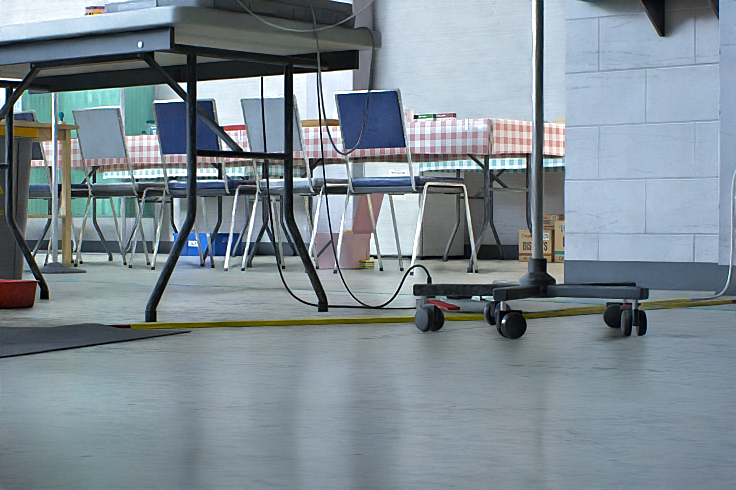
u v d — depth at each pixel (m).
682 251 6.033
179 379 2.531
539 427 1.936
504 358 2.937
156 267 9.153
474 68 11.517
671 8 6.052
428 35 11.771
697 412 2.093
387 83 12.013
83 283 6.653
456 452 1.723
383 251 11.304
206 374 2.616
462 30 11.580
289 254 12.634
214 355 2.997
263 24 4.084
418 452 1.722
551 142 8.421
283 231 12.678
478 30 11.492
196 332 3.636
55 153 8.101
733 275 5.569
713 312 4.497
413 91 11.861
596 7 6.256
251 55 4.279
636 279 6.153
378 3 12.060
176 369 2.706
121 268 8.936
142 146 9.615
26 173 5.846
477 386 2.427
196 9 3.912
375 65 12.083
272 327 3.816
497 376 2.588
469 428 1.926
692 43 5.999
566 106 6.345
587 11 6.281
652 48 6.104
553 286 3.619
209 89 13.172
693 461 1.659
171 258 4.081
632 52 6.158
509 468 1.610
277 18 4.124
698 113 5.986
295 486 1.497
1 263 5.789
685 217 6.024
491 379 2.537
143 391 2.348
